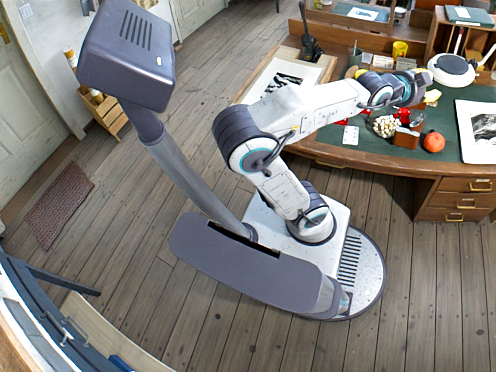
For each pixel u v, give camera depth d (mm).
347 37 1569
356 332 557
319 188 1350
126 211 610
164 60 210
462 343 525
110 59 136
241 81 2018
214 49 2285
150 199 782
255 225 492
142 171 906
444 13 1372
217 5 2866
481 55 1541
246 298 563
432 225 1235
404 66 1406
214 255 183
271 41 2650
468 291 823
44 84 513
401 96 543
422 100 608
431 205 1109
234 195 1106
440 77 1005
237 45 2446
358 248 880
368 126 1065
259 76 1149
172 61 225
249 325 431
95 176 634
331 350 436
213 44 2348
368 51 1575
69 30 783
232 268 177
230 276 165
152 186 864
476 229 1215
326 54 1473
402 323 636
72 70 754
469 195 1051
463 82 999
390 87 503
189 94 1677
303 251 468
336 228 562
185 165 277
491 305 728
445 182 992
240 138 271
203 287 507
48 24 593
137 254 443
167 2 1943
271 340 399
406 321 648
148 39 208
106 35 144
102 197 564
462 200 1077
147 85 173
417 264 983
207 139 1388
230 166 260
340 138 977
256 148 282
